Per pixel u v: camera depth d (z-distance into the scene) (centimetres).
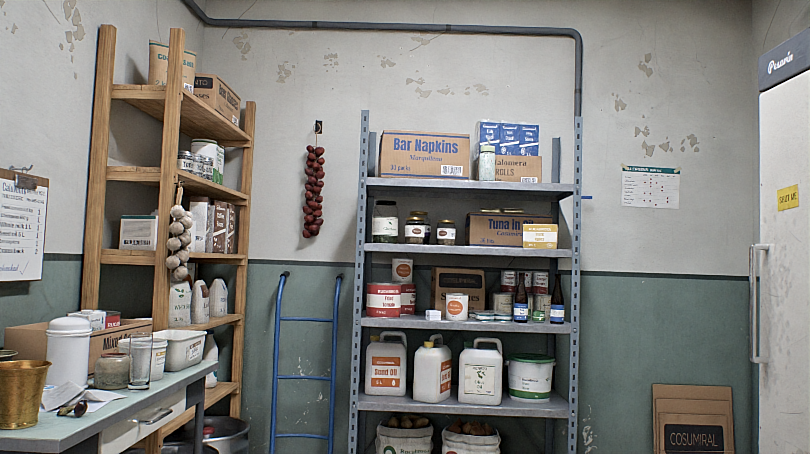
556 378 292.7
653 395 290.0
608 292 294.7
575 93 297.0
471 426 262.4
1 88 160.6
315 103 303.6
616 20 302.9
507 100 301.6
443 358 256.2
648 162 298.2
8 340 158.0
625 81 300.9
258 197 301.3
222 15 307.4
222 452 250.2
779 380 155.7
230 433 271.1
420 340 295.2
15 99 166.4
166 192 202.5
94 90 206.7
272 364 296.0
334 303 278.0
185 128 270.2
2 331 164.2
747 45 300.8
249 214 295.9
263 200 301.1
